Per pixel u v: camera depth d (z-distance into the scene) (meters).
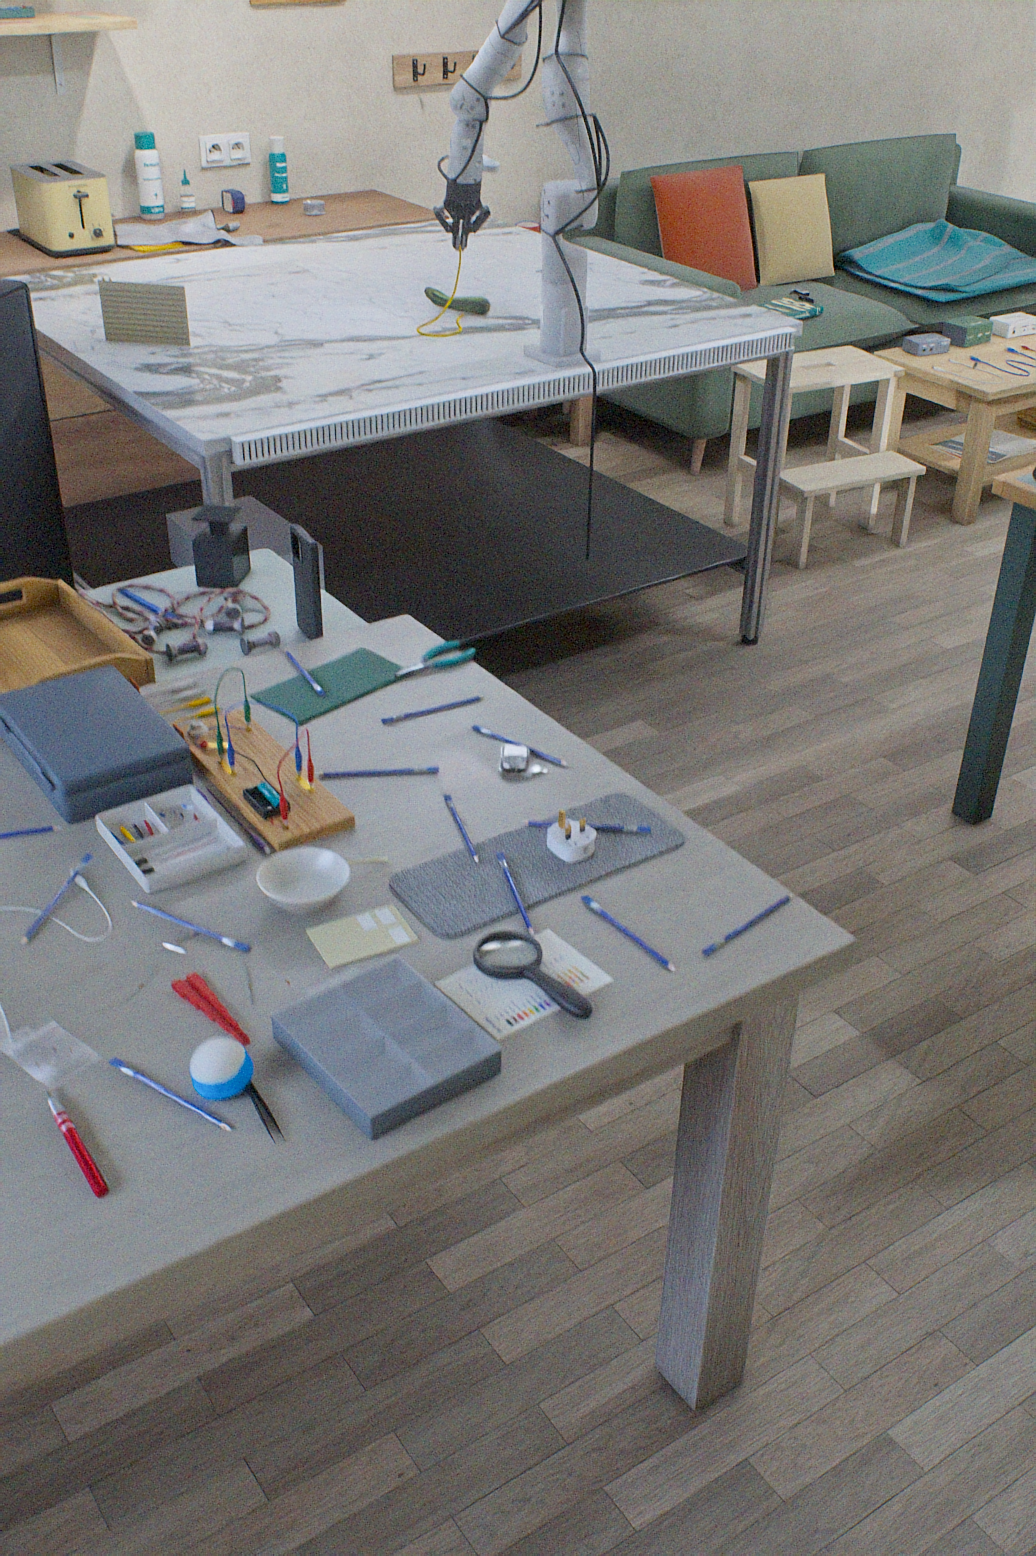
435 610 3.434
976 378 4.369
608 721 3.488
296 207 4.390
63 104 4.034
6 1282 1.204
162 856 1.701
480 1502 1.853
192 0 4.102
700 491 4.717
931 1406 1.977
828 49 5.407
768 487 3.599
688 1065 1.726
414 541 3.764
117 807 1.779
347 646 2.150
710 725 3.480
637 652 3.783
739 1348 1.955
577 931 1.603
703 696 3.596
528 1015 1.486
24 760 1.841
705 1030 1.512
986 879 2.984
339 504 3.961
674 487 4.742
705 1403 1.971
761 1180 1.788
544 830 1.756
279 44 4.289
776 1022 1.648
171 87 4.173
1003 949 2.796
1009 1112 2.438
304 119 4.429
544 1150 2.350
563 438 5.107
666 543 3.781
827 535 4.439
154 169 4.154
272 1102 1.380
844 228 5.424
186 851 1.705
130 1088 1.392
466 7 4.558
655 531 3.844
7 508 3.073
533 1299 2.111
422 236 4.058
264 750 1.874
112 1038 1.449
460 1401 1.972
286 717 1.975
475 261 3.833
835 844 3.078
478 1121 1.368
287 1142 1.338
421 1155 1.344
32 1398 1.964
